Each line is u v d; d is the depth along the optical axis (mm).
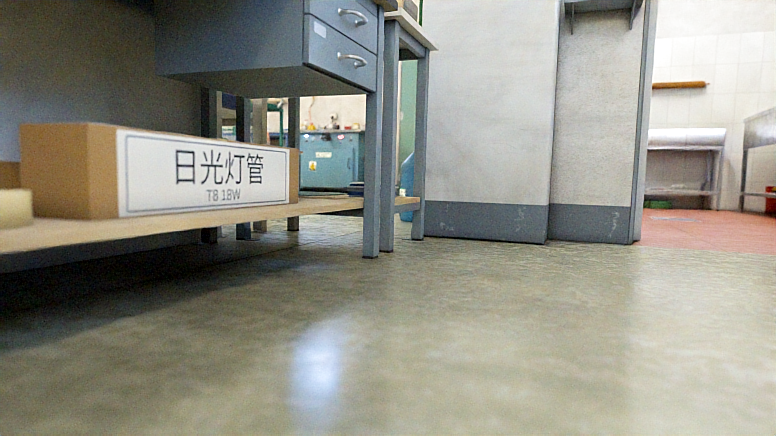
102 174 765
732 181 5055
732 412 564
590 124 2072
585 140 2083
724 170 5073
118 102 1465
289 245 1782
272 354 706
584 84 2068
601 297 1107
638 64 1990
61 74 1300
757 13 4876
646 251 1871
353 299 1031
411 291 1117
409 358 705
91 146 744
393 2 1478
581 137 2088
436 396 585
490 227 2043
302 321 868
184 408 539
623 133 2029
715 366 705
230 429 497
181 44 1238
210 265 1363
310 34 1110
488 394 594
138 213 835
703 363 716
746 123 4561
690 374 673
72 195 758
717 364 713
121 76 1469
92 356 681
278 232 2165
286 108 6912
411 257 1588
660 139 4968
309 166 6010
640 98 1993
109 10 1420
